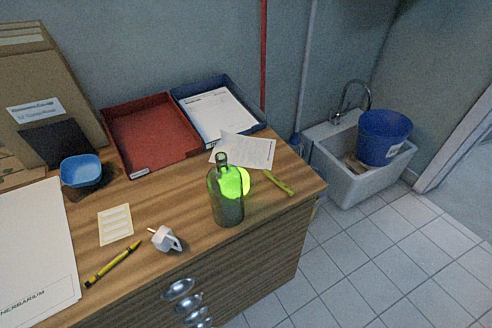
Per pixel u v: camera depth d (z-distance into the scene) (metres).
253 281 1.086
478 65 1.335
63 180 0.811
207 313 1.041
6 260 0.699
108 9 0.879
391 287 1.459
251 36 1.181
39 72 0.762
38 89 0.781
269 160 0.908
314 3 1.149
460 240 1.634
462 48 1.361
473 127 1.423
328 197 1.837
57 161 0.894
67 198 0.819
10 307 0.631
